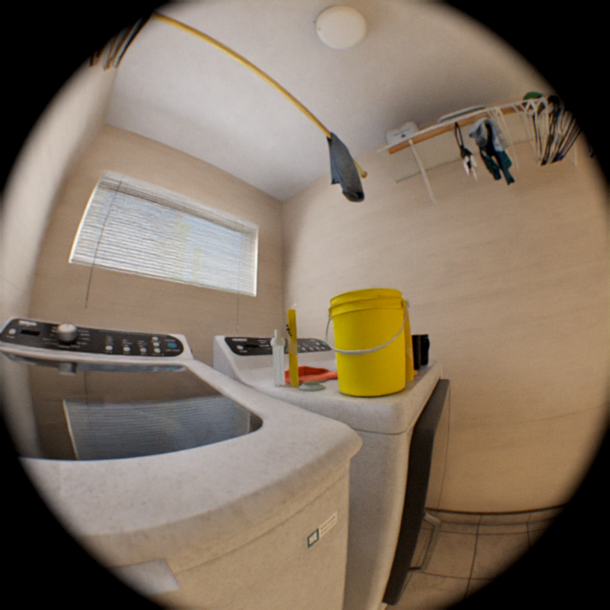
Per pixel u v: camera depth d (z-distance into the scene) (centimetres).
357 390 36.7
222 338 74.1
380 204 118.8
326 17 34.9
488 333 73.0
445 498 67.7
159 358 49.3
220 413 27.1
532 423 49.5
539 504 29.6
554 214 48.1
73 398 25.1
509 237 67.2
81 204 61.2
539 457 41.1
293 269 166.4
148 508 5.9
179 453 12.2
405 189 107.5
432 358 90.5
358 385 36.7
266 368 69.7
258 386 52.8
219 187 135.7
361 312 38.0
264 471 12.2
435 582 26.8
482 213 76.7
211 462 12.1
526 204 59.1
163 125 85.4
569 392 38.7
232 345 72.1
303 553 12.0
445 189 90.4
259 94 82.0
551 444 38.6
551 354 49.3
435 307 92.5
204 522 6.7
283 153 130.7
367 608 16.3
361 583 20.9
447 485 69.7
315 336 143.3
